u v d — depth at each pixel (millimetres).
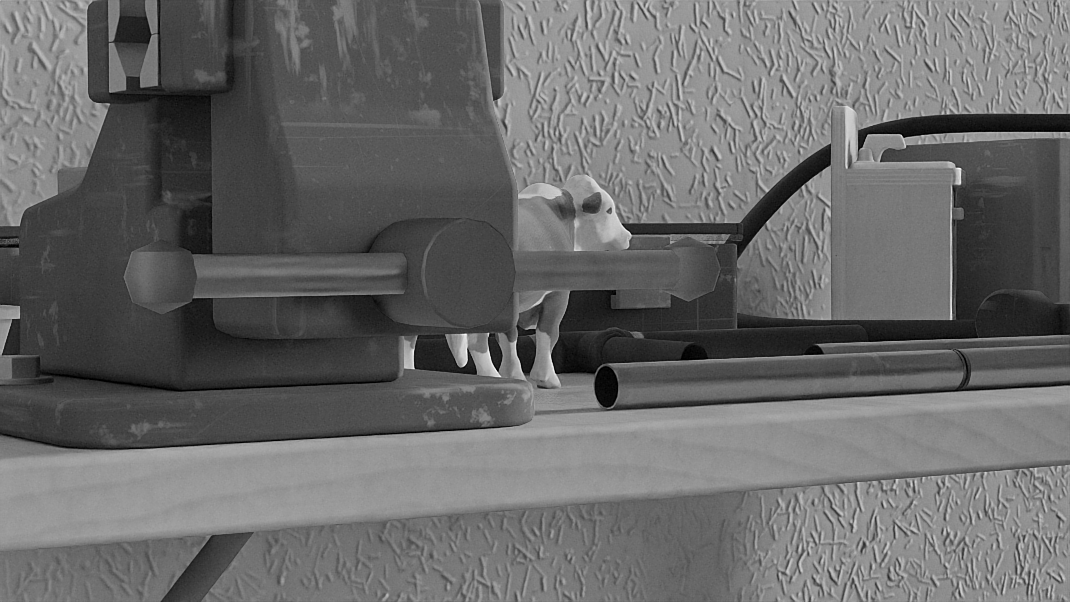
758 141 1540
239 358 663
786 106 1552
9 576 1263
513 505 679
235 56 617
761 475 729
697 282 635
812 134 1565
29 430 643
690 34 1507
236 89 617
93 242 700
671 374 758
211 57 615
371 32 626
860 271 1292
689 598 1517
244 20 612
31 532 598
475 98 639
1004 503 1671
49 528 601
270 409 640
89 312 704
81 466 605
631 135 1483
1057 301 1319
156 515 617
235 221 619
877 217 1289
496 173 631
